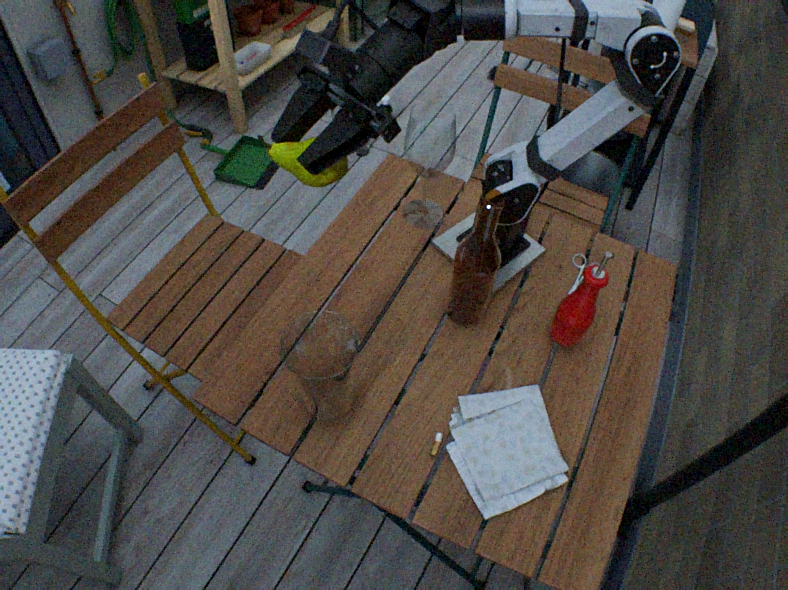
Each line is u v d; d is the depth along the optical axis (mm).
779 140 1107
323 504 1235
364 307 750
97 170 2004
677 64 478
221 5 1686
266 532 1184
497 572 1134
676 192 2005
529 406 647
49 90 1668
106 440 1305
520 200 673
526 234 832
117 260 1703
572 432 635
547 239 843
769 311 897
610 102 562
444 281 783
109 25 1740
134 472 1256
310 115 538
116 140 920
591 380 682
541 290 777
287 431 630
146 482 1242
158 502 1212
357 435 630
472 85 2432
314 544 1172
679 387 1281
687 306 1489
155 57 2028
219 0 1664
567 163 635
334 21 458
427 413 651
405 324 734
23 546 736
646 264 816
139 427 1306
